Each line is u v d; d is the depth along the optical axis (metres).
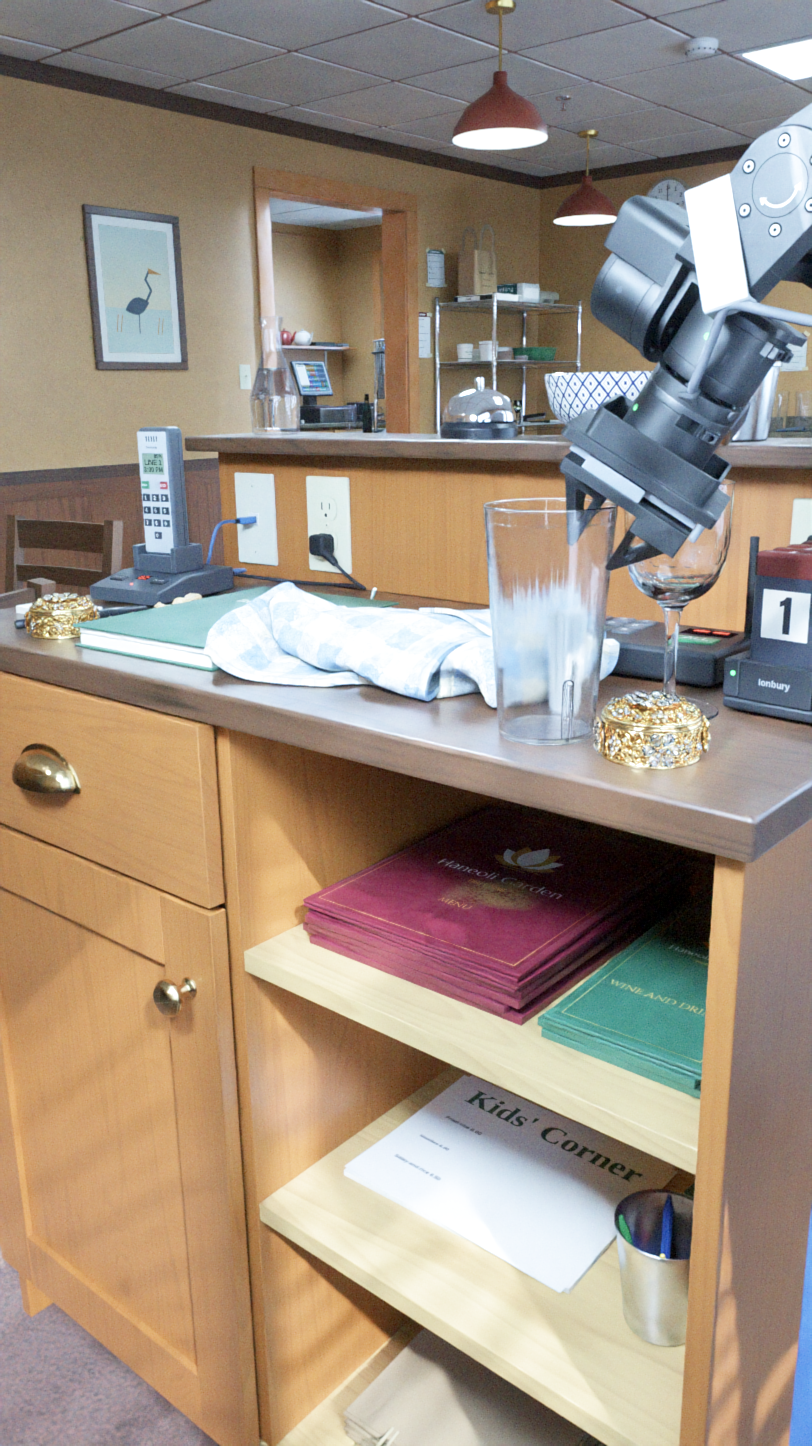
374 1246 1.009
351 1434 1.149
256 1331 1.114
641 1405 0.847
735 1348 0.783
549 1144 1.133
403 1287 0.962
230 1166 1.045
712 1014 0.689
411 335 6.405
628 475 0.670
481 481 1.227
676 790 0.669
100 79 4.720
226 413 5.517
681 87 5.035
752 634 0.812
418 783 1.147
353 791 1.073
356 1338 1.225
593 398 1.078
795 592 0.782
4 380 4.621
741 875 0.656
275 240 8.769
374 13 3.988
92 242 4.796
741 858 0.634
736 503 1.047
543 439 1.153
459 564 1.271
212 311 5.354
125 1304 1.250
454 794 1.198
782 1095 0.771
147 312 5.072
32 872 1.158
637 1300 0.893
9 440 4.680
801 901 0.736
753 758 0.724
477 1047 0.843
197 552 1.346
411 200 6.225
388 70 4.693
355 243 9.161
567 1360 0.887
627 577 1.137
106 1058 1.158
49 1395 1.339
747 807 0.640
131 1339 1.241
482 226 6.748
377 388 6.841
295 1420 1.166
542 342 7.338
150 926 1.037
